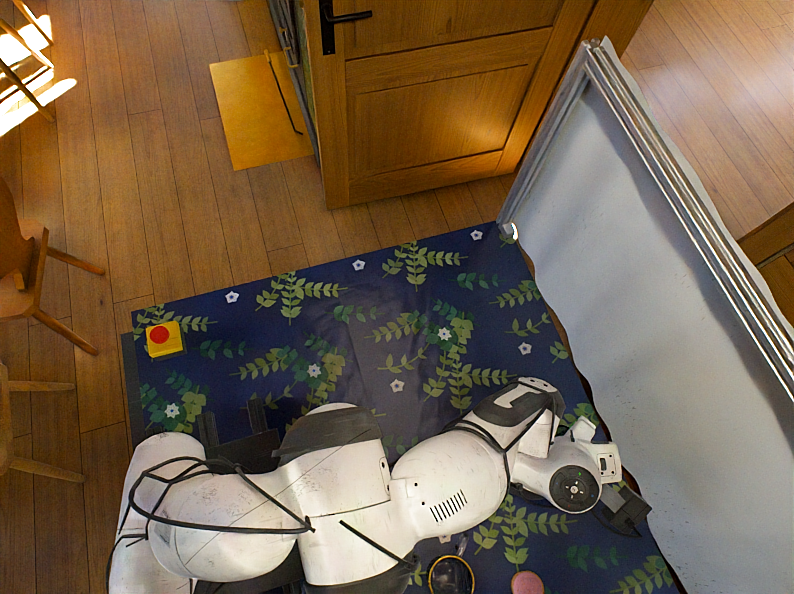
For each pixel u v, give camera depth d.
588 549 1.056
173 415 1.132
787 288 1.253
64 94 2.606
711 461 0.865
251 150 2.509
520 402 0.719
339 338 1.217
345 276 1.282
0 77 2.633
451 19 1.588
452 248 1.325
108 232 2.303
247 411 1.141
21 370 2.044
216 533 0.495
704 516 0.903
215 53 2.756
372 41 1.585
